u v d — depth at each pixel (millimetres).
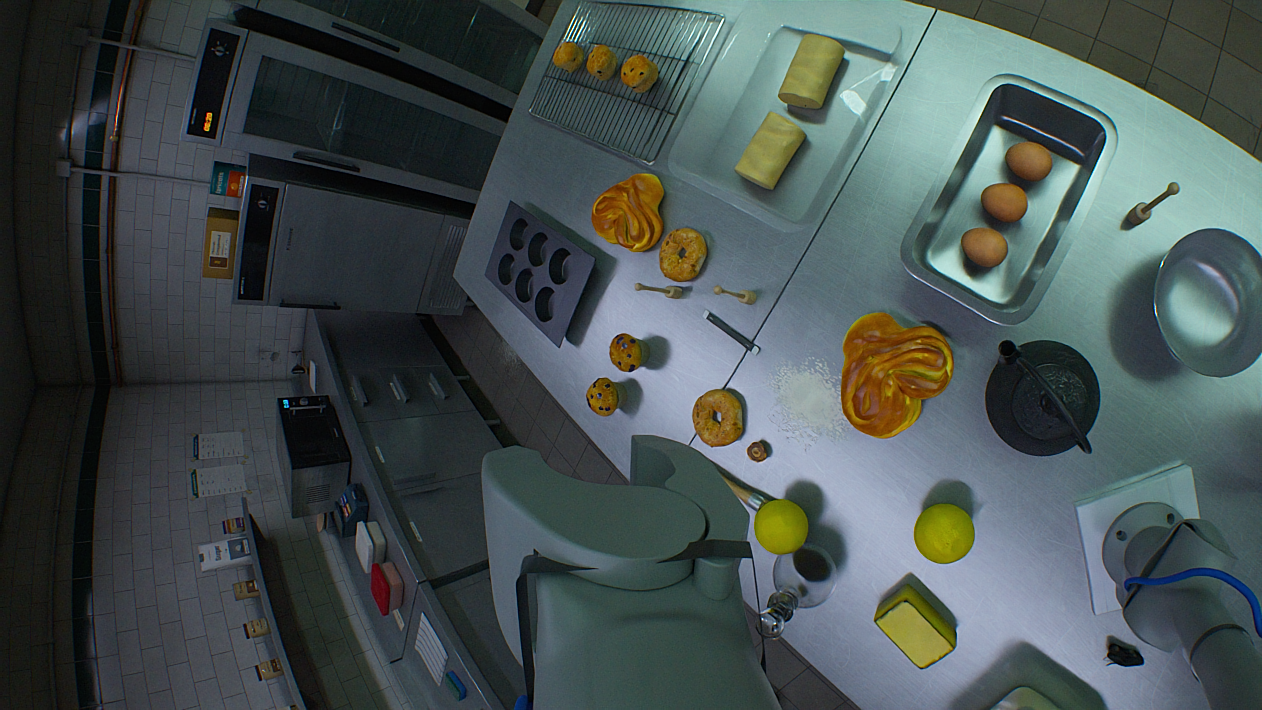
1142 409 340
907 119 495
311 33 1652
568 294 815
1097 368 373
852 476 539
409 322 2847
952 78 458
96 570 933
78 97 915
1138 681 296
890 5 496
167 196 1500
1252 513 244
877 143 520
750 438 627
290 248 1616
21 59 599
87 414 1347
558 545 114
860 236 537
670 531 121
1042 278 364
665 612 102
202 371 2055
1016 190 392
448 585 1451
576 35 875
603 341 803
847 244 547
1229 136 659
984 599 430
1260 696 77
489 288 1038
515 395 2458
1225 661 117
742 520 129
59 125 891
